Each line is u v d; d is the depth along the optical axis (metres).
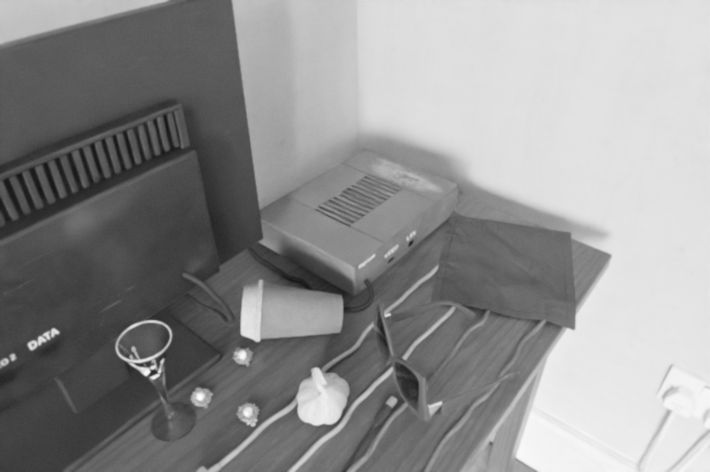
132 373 0.632
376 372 0.648
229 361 0.663
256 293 0.653
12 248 0.451
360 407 0.608
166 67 0.536
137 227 0.545
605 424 1.107
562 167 0.904
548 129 0.888
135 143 0.521
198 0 0.536
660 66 0.733
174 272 0.607
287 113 0.985
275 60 0.913
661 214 0.830
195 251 0.621
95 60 0.477
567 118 0.858
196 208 0.598
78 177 0.506
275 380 0.639
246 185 0.689
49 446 0.553
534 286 0.759
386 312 0.723
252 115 0.920
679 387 0.931
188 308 0.738
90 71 0.477
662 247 0.853
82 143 0.479
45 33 0.446
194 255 0.622
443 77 0.972
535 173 0.943
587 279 0.780
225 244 0.699
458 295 0.747
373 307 0.738
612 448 1.124
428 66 0.982
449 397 0.618
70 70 0.463
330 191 0.870
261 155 0.973
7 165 0.444
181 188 0.571
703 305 0.852
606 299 0.967
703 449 0.945
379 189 0.873
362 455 0.560
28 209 0.462
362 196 0.857
